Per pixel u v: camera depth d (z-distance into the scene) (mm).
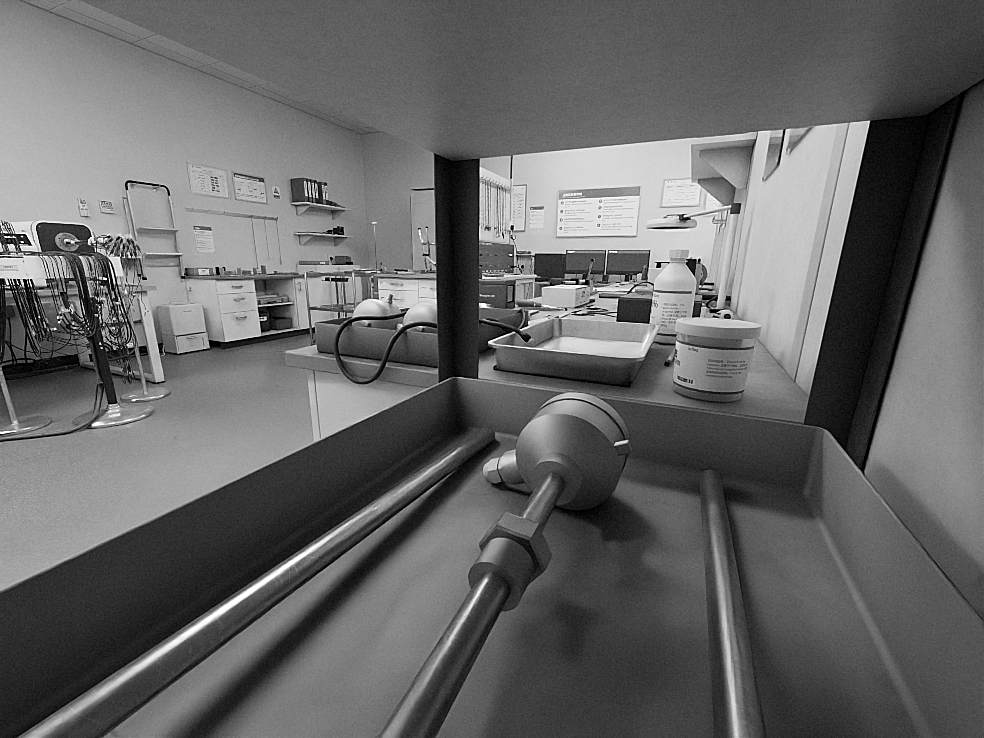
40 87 3585
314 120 6100
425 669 151
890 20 186
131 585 195
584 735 164
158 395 3076
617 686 183
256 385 3443
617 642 204
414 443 398
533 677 187
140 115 4236
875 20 186
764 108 292
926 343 278
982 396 221
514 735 164
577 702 176
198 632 169
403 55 223
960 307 249
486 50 217
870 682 186
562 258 5813
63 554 1464
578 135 359
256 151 5371
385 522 271
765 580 246
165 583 209
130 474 2008
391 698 177
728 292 1699
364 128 6630
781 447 338
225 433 2492
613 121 323
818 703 177
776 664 194
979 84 259
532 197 6020
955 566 224
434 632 208
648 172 5339
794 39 202
